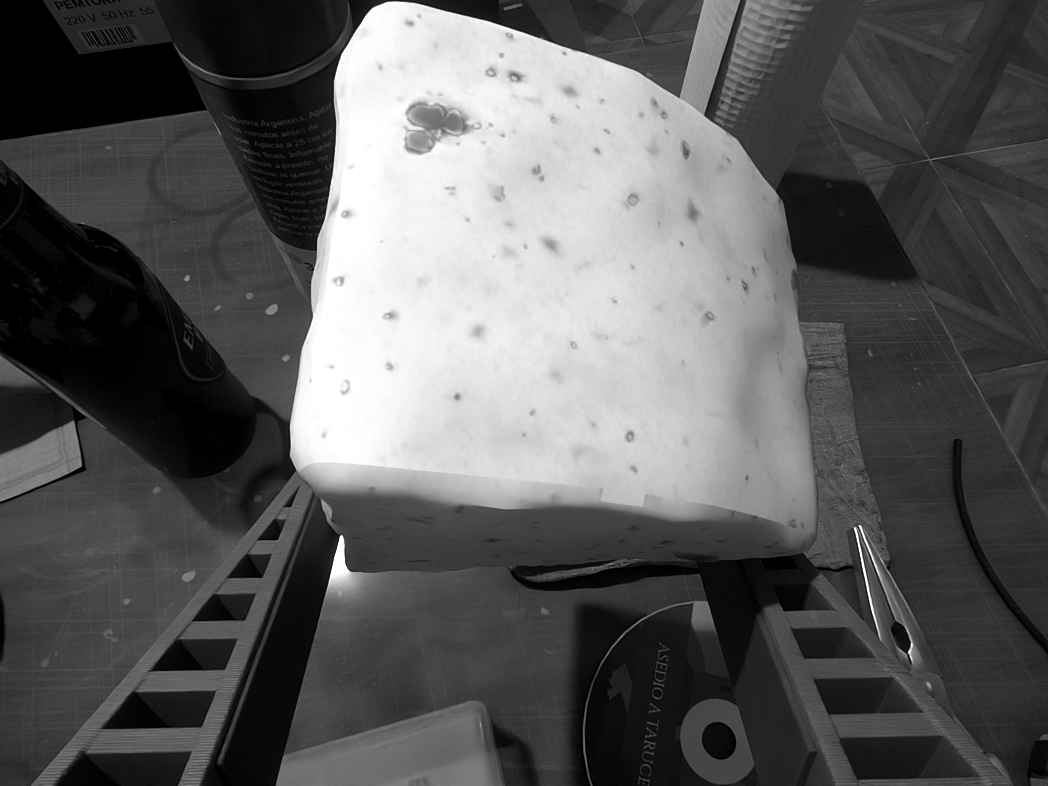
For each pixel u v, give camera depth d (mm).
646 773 304
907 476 365
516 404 79
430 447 75
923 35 1602
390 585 340
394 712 315
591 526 86
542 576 331
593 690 318
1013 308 1284
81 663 324
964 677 323
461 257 82
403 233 81
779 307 116
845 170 455
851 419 375
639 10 1635
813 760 93
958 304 1288
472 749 309
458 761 307
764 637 108
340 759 307
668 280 94
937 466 367
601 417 83
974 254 1337
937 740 94
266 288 413
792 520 104
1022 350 1246
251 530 127
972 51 1580
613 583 340
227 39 237
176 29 242
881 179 1416
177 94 626
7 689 319
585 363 83
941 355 396
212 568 343
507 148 88
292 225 326
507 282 83
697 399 90
